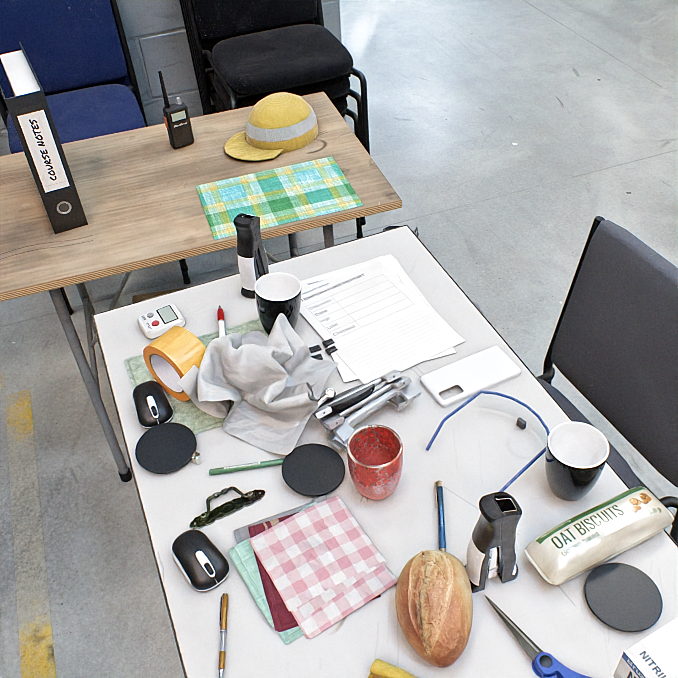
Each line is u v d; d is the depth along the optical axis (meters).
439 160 3.257
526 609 1.016
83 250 1.668
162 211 1.762
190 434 1.252
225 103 2.455
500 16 4.355
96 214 1.769
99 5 2.418
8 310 2.694
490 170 3.176
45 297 2.735
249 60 2.353
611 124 3.394
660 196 2.969
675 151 3.200
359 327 1.430
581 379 1.625
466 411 1.271
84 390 2.386
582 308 1.577
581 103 3.551
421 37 4.206
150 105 2.838
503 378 1.308
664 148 3.222
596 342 1.556
